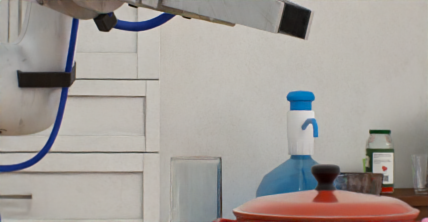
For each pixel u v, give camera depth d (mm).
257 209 1238
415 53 3200
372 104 3176
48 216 2591
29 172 2586
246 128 3117
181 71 3092
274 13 544
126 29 687
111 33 2623
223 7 555
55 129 934
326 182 1291
